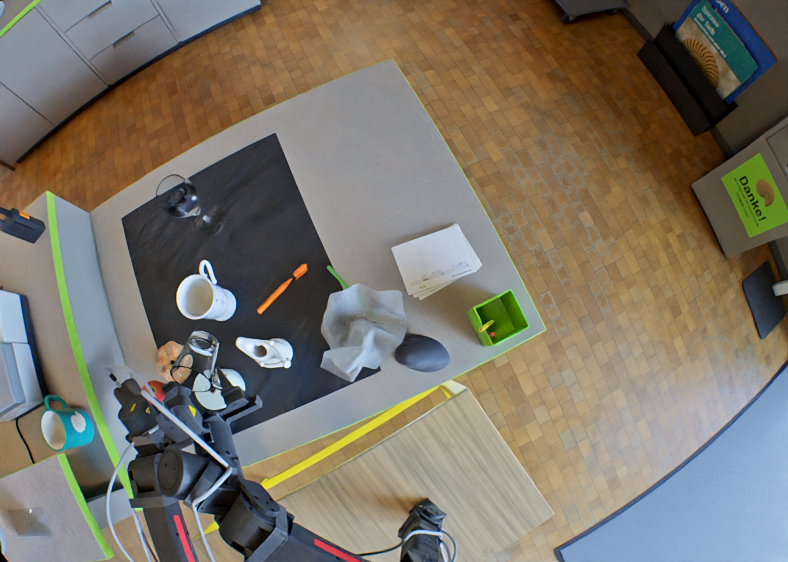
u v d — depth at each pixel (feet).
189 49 6.219
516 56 6.126
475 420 2.895
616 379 5.232
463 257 2.956
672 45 5.387
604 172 5.763
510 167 5.758
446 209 3.036
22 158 5.849
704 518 4.751
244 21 6.307
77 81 5.205
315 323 2.890
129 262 2.969
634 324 5.364
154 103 6.016
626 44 6.262
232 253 2.977
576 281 5.473
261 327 2.883
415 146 3.124
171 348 2.759
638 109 5.989
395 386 2.818
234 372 2.779
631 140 5.874
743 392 5.141
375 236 3.000
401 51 6.123
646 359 5.274
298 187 3.067
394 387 2.817
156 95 6.047
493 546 2.710
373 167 3.093
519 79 6.039
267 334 2.875
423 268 2.943
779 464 4.838
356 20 6.258
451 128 5.863
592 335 5.343
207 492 1.270
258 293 2.925
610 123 5.922
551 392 5.214
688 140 5.910
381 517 2.762
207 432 1.606
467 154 5.789
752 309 5.359
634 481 4.955
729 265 5.519
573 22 6.318
